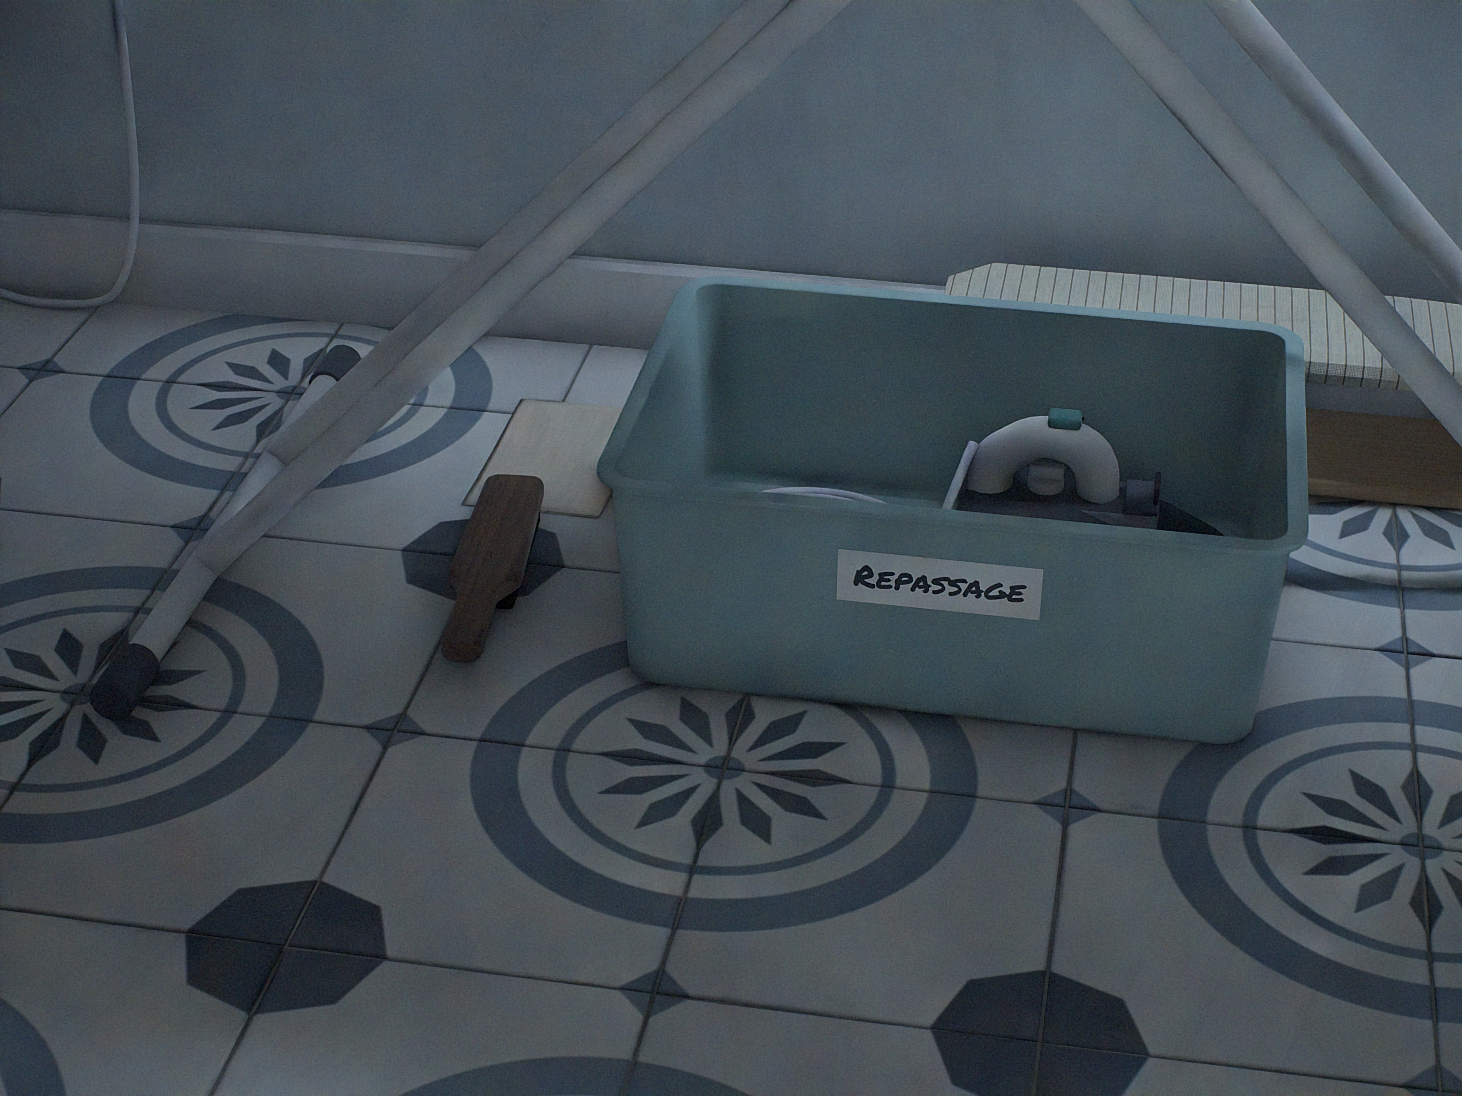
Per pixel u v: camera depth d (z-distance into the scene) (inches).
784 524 58.01
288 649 62.69
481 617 61.54
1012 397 67.27
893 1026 51.11
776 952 53.04
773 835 56.44
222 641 62.98
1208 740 59.33
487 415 73.21
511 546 64.40
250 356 76.32
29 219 78.47
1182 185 71.51
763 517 58.00
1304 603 64.84
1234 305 69.90
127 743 59.24
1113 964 52.80
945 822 56.88
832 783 58.11
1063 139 71.44
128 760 58.67
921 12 70.26
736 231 74.76
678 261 75.61
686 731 59.84
